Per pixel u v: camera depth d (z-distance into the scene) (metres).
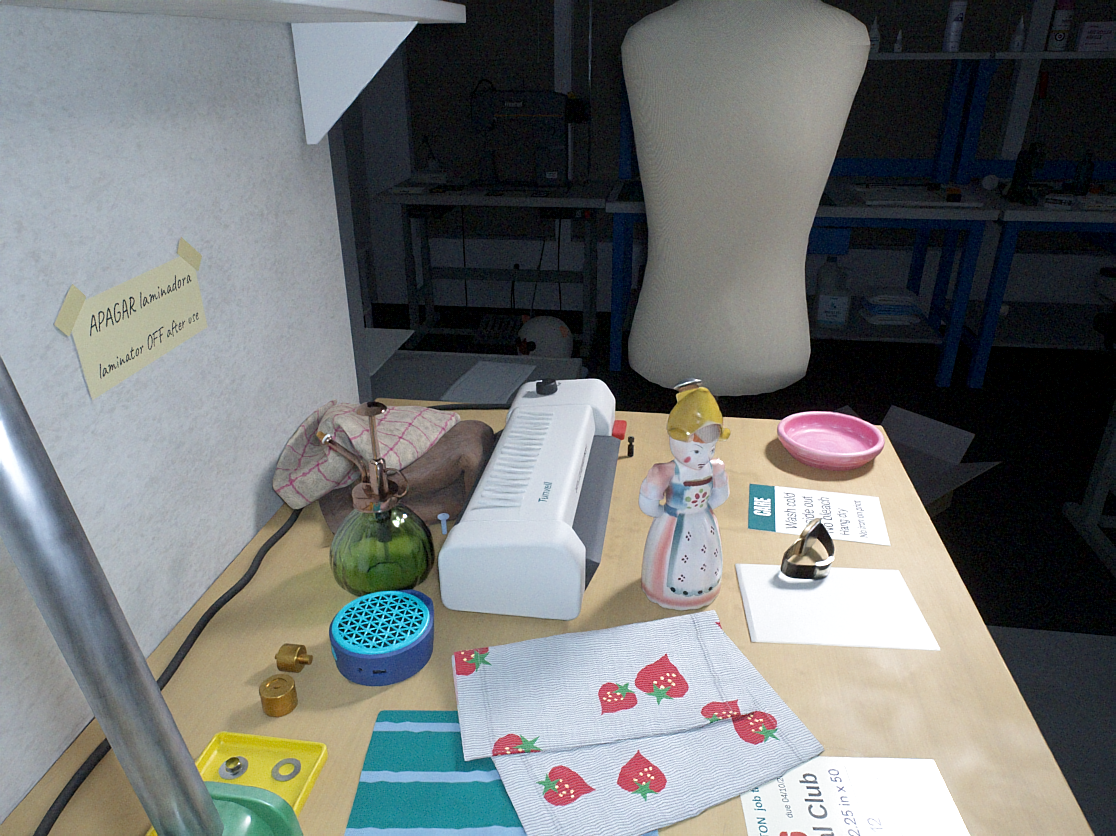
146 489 0.659
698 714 0.594
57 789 0.545
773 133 1.090
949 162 3.623
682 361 1.254
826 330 3.526
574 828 0.510
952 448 2.555
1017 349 3.927
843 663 0.651
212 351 0.743
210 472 0.751
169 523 0.692
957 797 0.534
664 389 3.497
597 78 3.885
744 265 1.188
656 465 0.678
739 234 1.165
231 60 0.747
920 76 3.681
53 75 0.537
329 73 0.860
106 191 0.593
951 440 2.567
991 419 3.194
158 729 0.212
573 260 4.232
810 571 0.742
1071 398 3.378
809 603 0.718
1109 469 2.294
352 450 0.861
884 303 3.552
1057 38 3.323
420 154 4.161
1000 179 3.766
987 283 3.970
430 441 0.928
